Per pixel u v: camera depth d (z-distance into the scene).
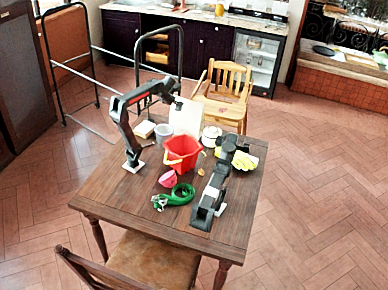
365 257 2.026
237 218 1.383
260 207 2.382
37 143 2.824
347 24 5.605
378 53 3.609
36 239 1.997
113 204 1.401
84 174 2.546
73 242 2.014
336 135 3.246
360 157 2.962
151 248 1.536
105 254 1.763
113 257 1.478
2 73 2.237
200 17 3.380
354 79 3.592
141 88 1.377
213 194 1.139
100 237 1.620
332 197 2.500
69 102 3.441
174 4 3.779
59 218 2.163
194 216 1.104
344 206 2.422
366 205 2.438
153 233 1.291
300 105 3.710
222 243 1.273
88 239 2.046
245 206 1.442
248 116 3.420
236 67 2.347
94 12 3.980
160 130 1.816
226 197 1.482
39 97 2.770
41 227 2.082
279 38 3.207
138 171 1.587
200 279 1.873
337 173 2.748
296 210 2.372
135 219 1.343
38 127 2.853
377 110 3.724
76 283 1.777
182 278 1.413
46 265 1.850
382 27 3.281
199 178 1.575
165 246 1.551
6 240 1.957
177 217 1.368
